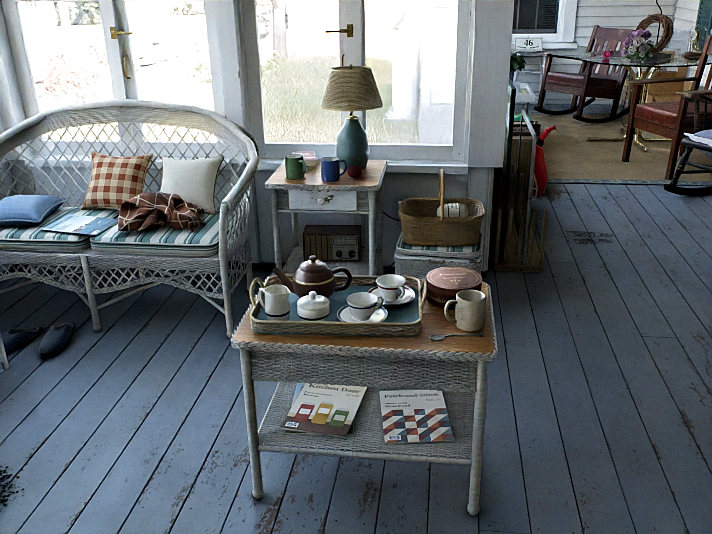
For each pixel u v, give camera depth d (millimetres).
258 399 2607
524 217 3698
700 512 2030
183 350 2957
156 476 2218
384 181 3461
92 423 2486
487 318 1969
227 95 3326
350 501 2099
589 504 2069
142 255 2978
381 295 2085
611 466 2223
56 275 3337
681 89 7053
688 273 3598
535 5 7702
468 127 3287
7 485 2189
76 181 3674
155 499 2121
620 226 4264
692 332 3022
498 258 3733
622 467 2218
